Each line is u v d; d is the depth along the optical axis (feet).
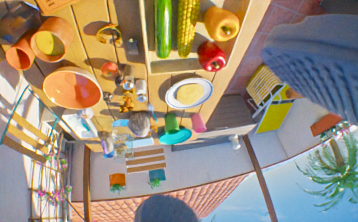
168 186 6.023
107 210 10.977
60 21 0.898
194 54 1.564
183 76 1.859
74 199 5.089
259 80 5.578
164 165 4.864
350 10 2.076
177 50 1.396
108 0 0.942
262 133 8.056
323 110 5.230
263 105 5.998
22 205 2.532
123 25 1.153
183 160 6.724
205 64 1.350
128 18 1.111
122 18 1.097
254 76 5.818
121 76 1.576
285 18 3.741
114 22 1.108
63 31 0.904
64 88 1.497
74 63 1.332
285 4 3.319
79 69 1.265
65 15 0.922
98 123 2.409
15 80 3.010
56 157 4.576
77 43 1.166
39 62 1.178
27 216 2.556
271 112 6.585
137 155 4.897
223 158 7.001
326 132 5.125
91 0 0.900
